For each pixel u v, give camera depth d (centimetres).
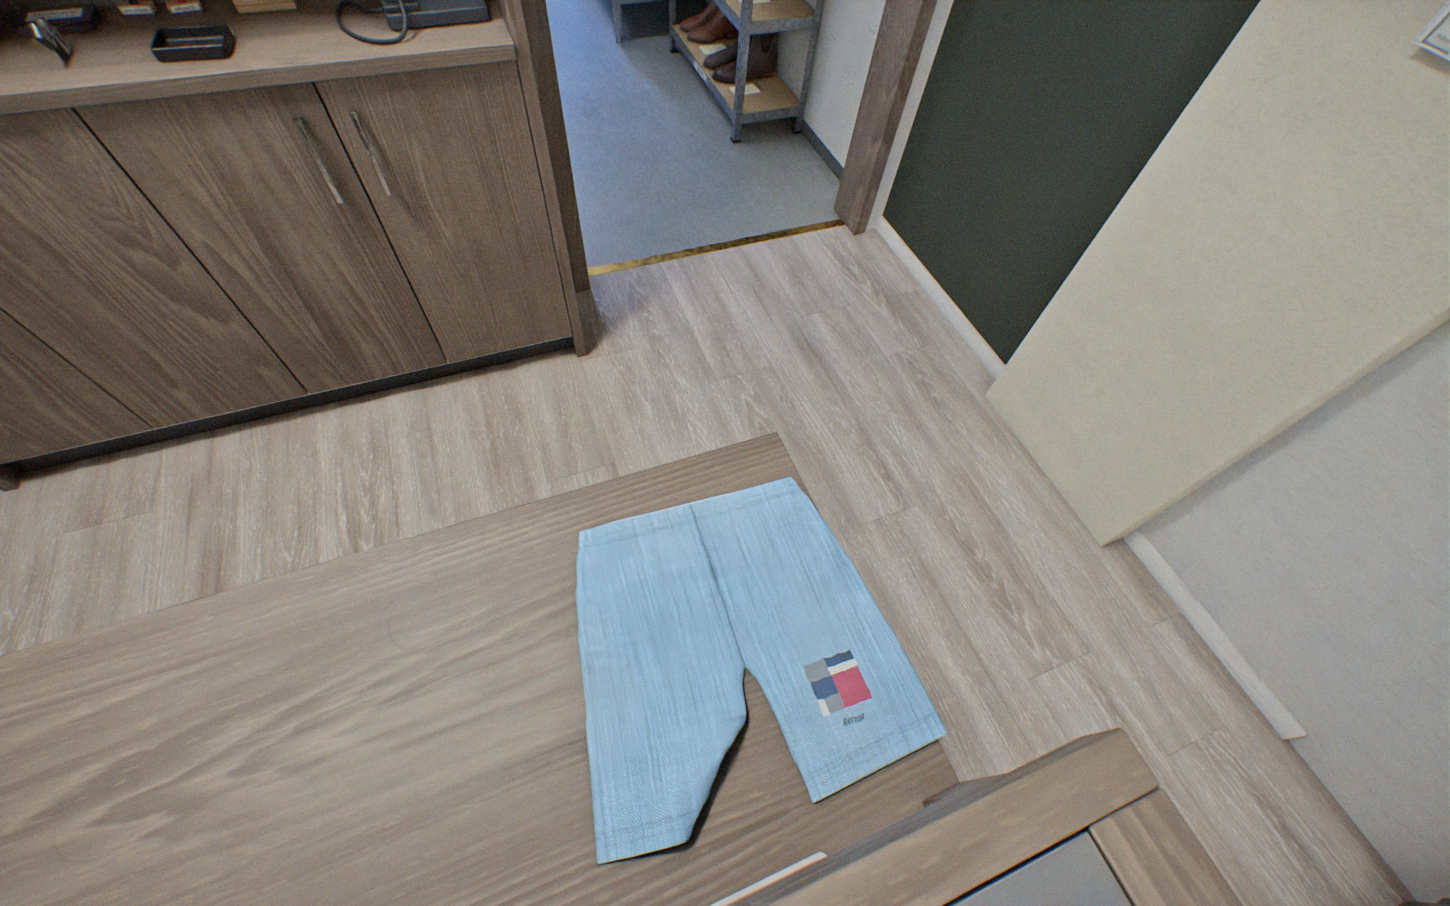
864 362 196.1
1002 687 142.1
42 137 100.4
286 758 47.3
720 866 45.3
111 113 101.2
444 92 116.6
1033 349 167.5
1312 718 133.3
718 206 236.5
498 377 183.0
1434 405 101.2
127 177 109.1
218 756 47.1
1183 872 28.2
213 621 52.6
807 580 57.9
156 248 120.2
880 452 176.9
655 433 175.4
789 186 247.0
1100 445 155.4
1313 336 106.9
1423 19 84.9
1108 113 139.0
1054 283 165.6
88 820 44.3
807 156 259.9
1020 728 137.3
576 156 248.8
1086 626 151.7
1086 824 29.1
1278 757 137.5
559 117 156.6
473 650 52.7
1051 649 147.9
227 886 42.8
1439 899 120.1
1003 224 176.7
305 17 113.3
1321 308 104.7
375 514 155.9
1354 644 121.8
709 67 270.3
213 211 118.6
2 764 45.9
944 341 203.7
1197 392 128.6
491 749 48.6
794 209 238.7
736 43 267.9
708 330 199.5
